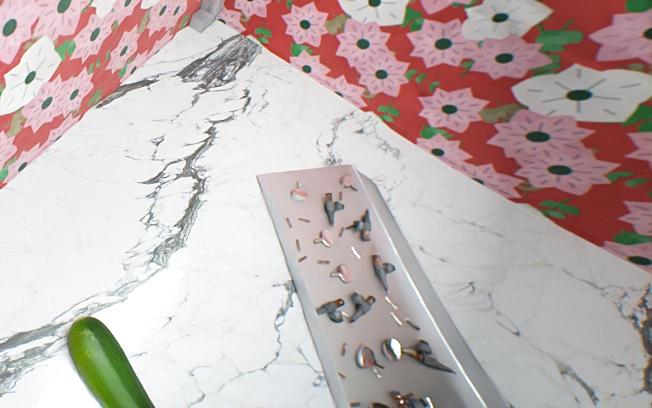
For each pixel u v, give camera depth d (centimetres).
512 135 47.7
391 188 53.3
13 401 39.4
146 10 52.6
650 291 45.7
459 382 39.8
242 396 39.5
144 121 59.2
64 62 44.6
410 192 53.0
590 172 44.8
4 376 40.7
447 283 45.8
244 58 66.8
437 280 46.0
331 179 54.0
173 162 55.5
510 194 51.9
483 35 43.9
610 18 36.9
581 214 47.9
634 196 43.6
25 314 44.4
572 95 41.8
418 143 57.1
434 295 43.0
